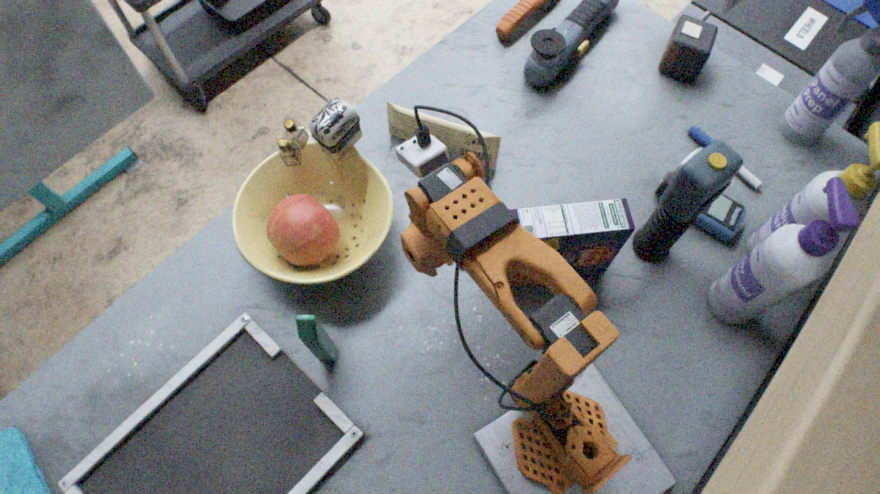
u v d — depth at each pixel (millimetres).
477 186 405
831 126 772
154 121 1872
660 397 595
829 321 93
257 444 563
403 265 662
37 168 107
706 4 1154
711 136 758
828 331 90
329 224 598
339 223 673
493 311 637
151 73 1973
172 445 560
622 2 878
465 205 397
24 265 1617
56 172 1773
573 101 780
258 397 585
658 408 590
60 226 1681
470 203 398
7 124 96
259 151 1817
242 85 1947
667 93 791
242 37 1883
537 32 739
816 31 1128
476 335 624
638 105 780
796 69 1074
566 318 369
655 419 584
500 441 562
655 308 642
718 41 1103
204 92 1932
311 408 581
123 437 554
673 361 613
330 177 675
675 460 565
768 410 89
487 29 843
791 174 732
